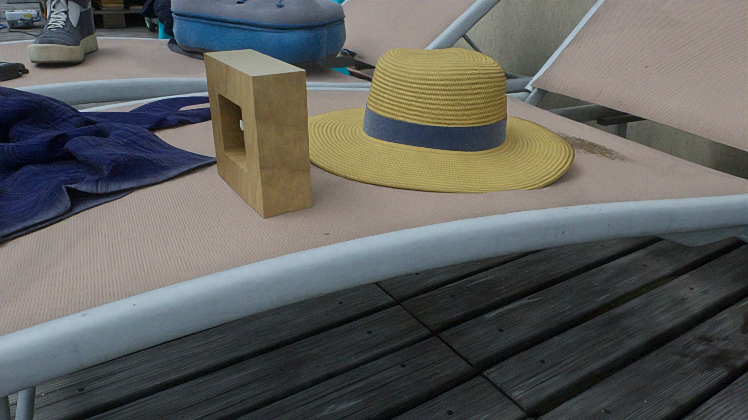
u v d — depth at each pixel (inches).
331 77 48.75
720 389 32.92
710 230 25.88
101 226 18.90
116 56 46.41
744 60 32.77
